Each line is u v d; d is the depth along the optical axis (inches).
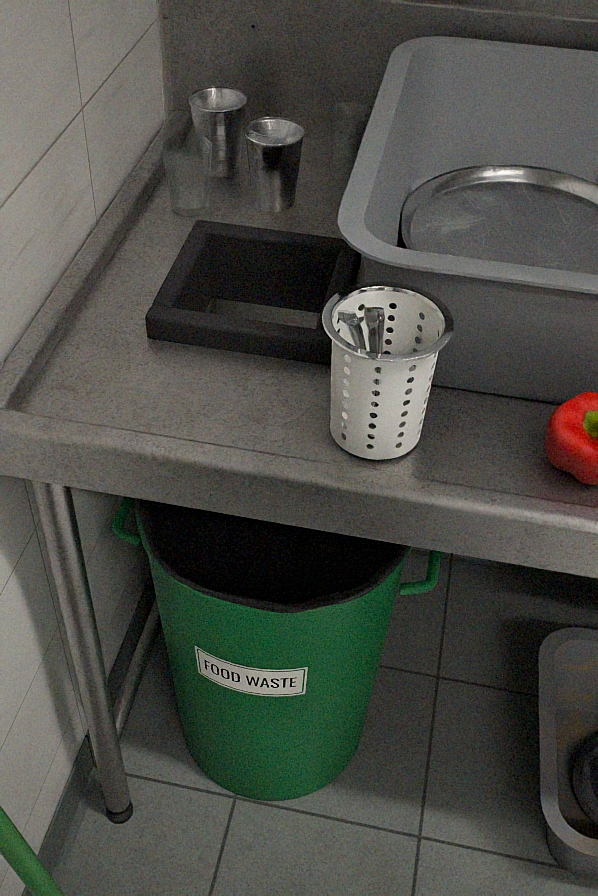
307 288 46.19
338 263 43.39
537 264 44.54
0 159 37.15
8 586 44.63
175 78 53.61
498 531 33.92
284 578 64.95
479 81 48.30
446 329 33.16
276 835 60.19
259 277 46.33
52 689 52.97
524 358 36.90
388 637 70.99
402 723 65.97
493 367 37.60
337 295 34.45
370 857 59.34
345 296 34.49
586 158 49.43
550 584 74.88
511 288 34.42
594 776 62.50
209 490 35.61
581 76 47.22
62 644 53.40
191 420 37.41
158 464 35.21
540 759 57.08
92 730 53.02
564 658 64.08
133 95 50.45
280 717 53.58
